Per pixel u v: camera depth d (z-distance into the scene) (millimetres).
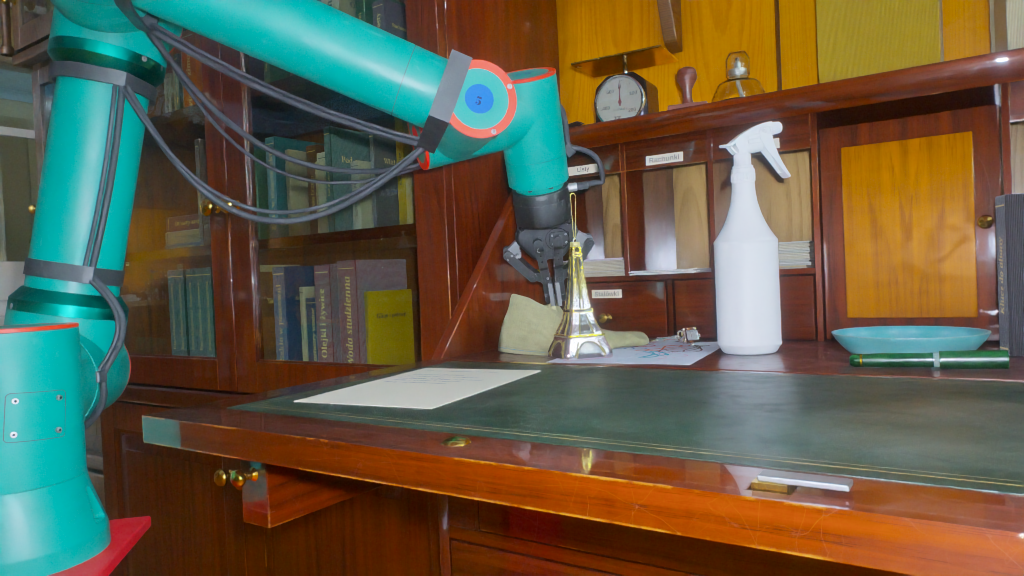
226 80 1358
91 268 755
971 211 830
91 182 759
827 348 850
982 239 828
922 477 340
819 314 930
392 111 741
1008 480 330
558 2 1385
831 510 307
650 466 384
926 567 288
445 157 847
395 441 472
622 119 1016
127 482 1627
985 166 823
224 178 1374
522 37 1260
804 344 903
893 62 943
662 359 813
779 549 320
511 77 870
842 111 939
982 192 826
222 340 1399
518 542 866
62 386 645
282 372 1301
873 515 298
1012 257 711
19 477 613
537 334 936
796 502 316
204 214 1365
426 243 1096
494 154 1180
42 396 627
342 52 699
